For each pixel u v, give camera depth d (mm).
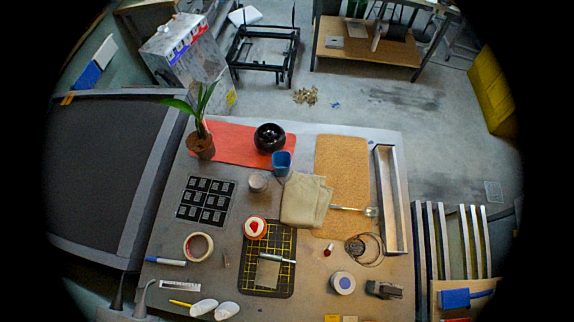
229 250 685
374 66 2250
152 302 621
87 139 880
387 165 789
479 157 1791
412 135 1890
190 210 739
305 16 2649
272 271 650
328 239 692
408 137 1882
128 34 1646
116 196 769
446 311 571
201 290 637
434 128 1919
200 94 654
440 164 1770
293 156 815
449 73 2223
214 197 756
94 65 1312
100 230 717
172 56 1231
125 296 773
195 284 643
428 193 1668
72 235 707
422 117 1971
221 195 758
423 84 2145
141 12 1437
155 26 1601
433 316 569
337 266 659
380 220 704
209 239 675
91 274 979
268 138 782
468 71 2202
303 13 2680
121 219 733
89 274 963
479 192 1658
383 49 2048
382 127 1928
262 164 799
